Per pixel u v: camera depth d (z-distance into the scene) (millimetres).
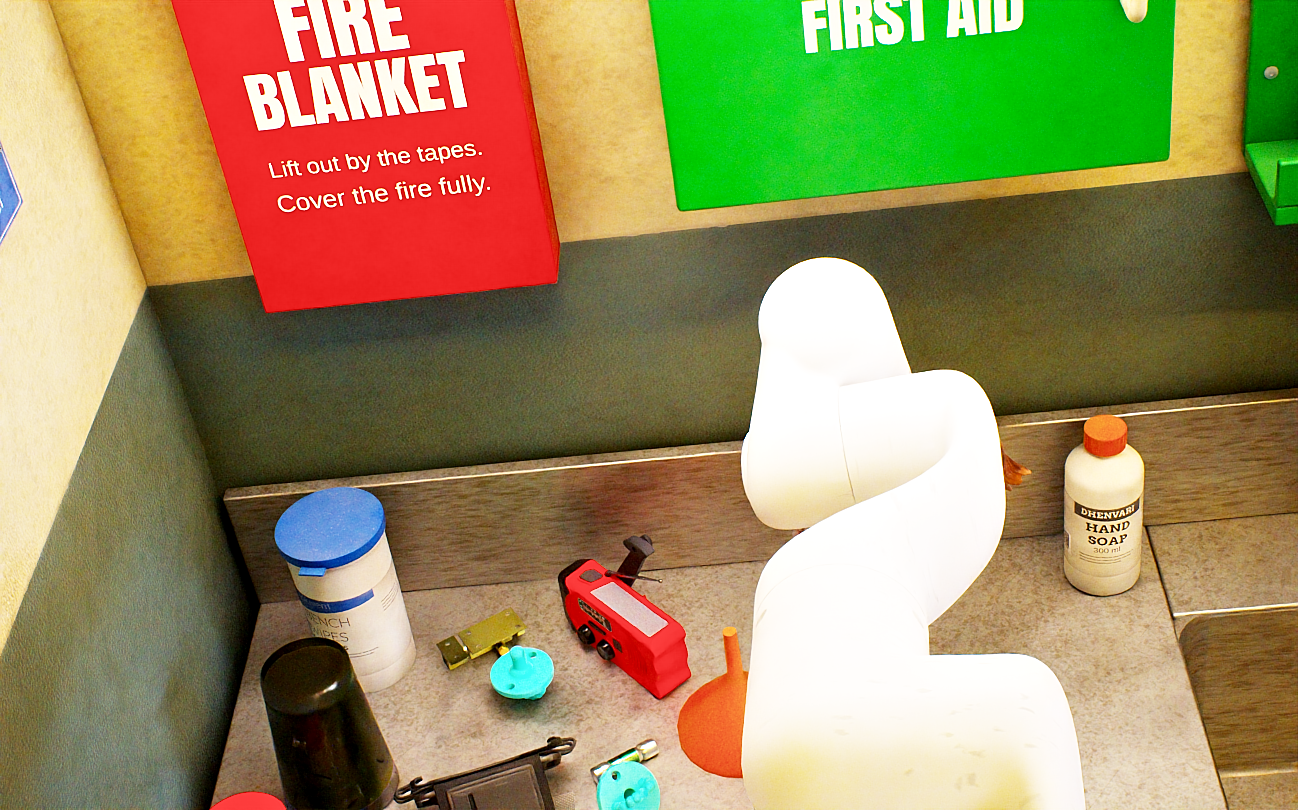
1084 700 1402
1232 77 1316
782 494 1025
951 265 1415
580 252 1414
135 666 1340
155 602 1393
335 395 1500
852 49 1154
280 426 1521
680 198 1221
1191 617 1456
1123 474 1418
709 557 1571
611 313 1448
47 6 1293
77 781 1218
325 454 1538
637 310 1445
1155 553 1517
